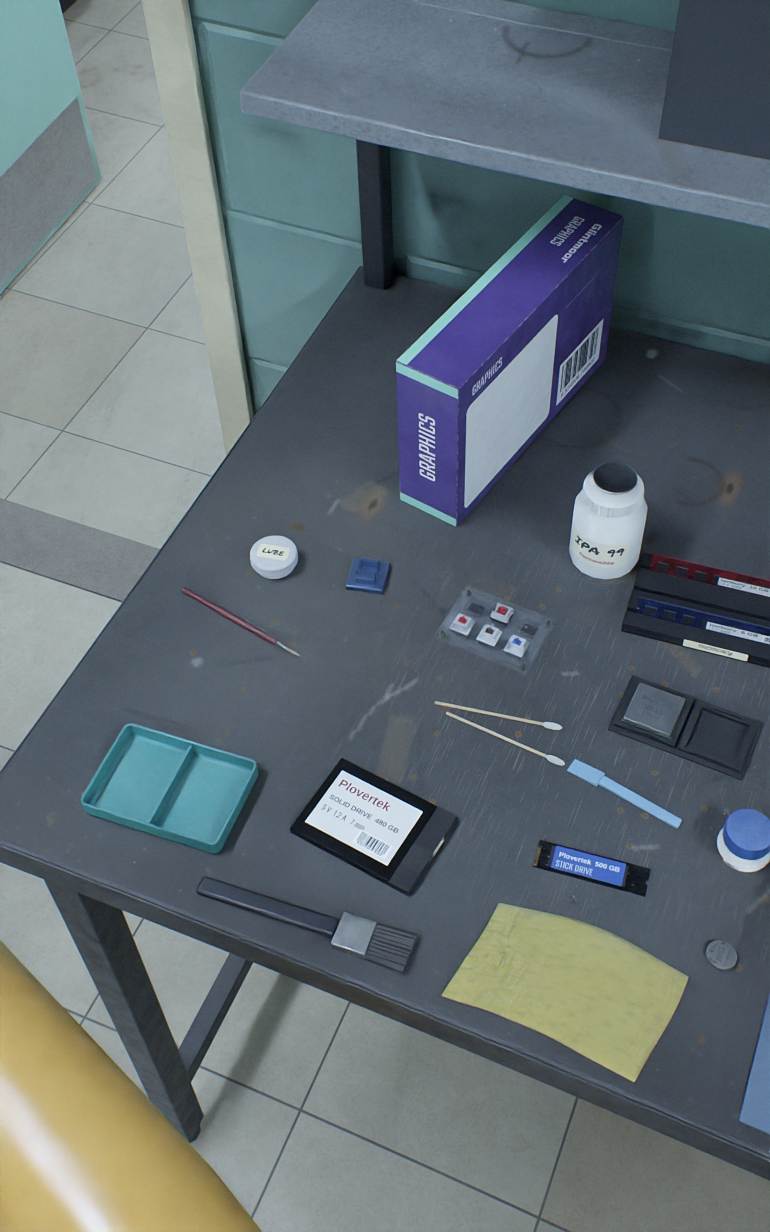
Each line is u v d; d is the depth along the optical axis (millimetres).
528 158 976
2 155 2488
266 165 1346
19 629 2086
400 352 1298
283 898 938
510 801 982
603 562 1094
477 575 1119
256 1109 1619
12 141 2505
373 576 1113
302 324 1491
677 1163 1572
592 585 1109
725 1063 861
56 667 2038
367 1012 1688
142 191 2806
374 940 909
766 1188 1554
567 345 1181
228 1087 1636
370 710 1035
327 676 1057
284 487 1188
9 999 627
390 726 1026
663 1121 848
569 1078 860
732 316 1257
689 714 1024
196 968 1730
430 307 1340
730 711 1025
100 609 2107
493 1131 1596
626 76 1036
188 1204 569
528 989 890
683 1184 1558
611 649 1067
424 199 1298
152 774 1001
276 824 975
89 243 2699
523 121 1003
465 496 1137
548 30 1080
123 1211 562
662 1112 844
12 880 1816
